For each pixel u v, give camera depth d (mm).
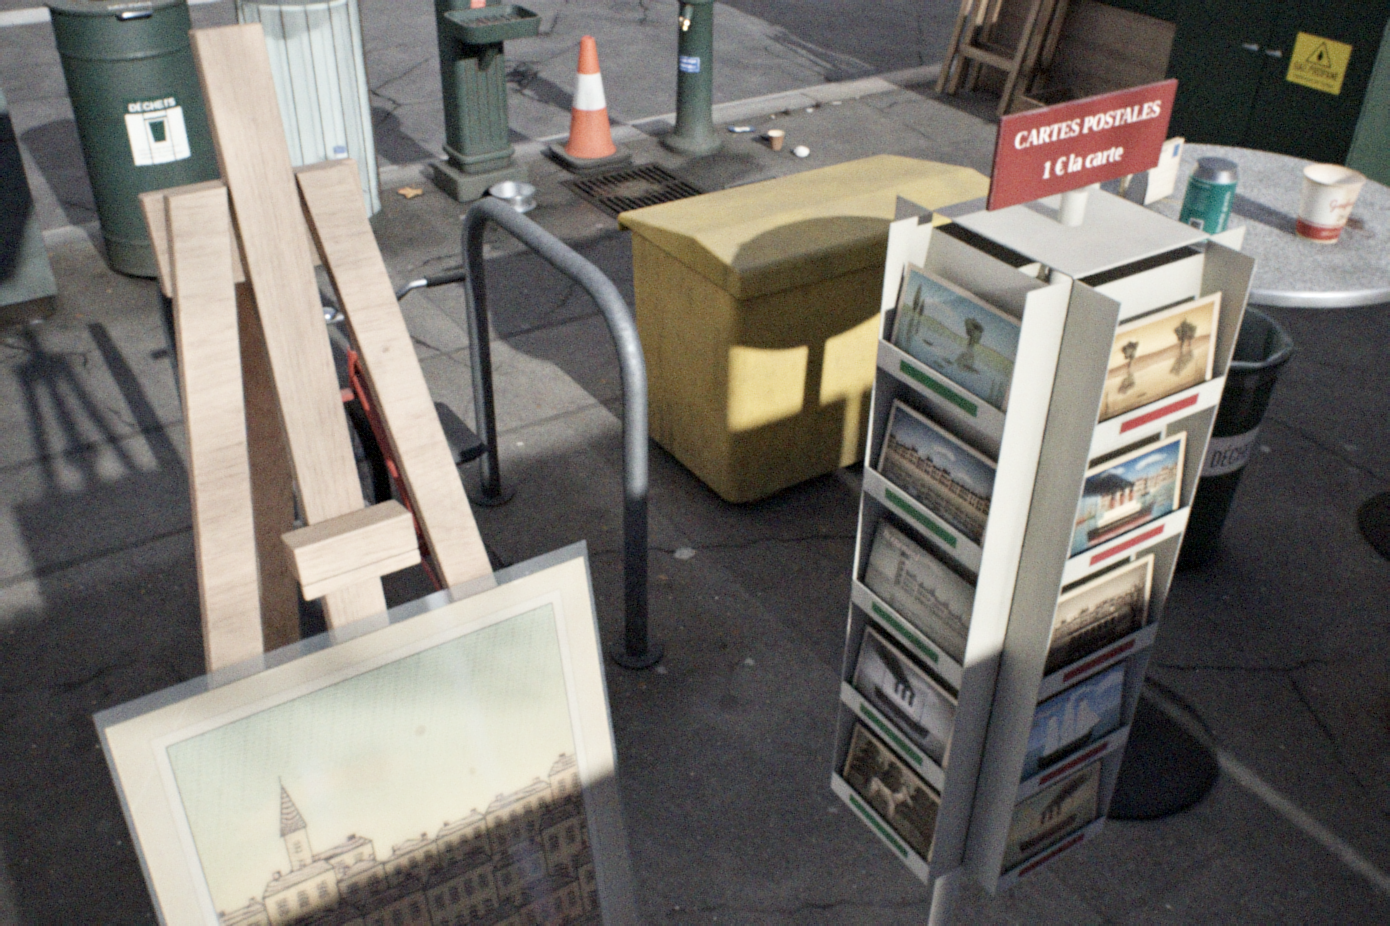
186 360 901
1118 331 1071
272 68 4402
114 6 3780
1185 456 1222
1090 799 1451
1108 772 1438
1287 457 3477
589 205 4889
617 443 3480
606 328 4043
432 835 1114
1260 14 4545
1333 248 1872
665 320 3173
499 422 3561
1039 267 1310
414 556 992
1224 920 2224
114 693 2645
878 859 2322
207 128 4129
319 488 976
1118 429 1104
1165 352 1115
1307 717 2644
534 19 4495
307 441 961
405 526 981
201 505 934
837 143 5519
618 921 1258
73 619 2837
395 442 1003
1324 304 1753
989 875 1396
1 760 2486
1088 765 1427
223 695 978
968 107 5962
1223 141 4811
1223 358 1155
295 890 1057
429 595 2927
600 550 3079
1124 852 2344
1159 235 1129
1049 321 1065
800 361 3057
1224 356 1154
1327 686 2723
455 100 4761
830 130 5659
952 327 1142
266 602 1294
